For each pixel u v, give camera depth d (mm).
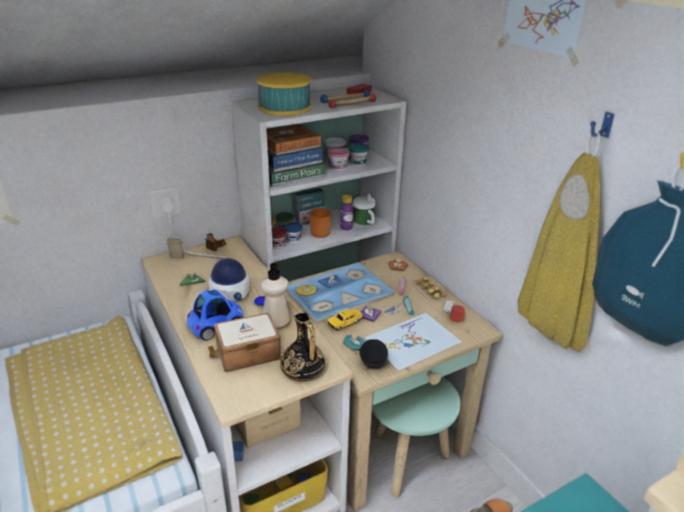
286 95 1514
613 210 1169
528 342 1489
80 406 1389
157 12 1349
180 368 1543
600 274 1189
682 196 998
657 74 1022
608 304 1180
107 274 1713
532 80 1273
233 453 1367
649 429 1219
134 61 1626
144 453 1265
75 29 1333
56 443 1288
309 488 1489
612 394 1285
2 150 1422
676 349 1118
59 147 1485
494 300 1569
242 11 1461
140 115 1550
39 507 1161
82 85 1644
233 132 1707
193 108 1613
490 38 1354
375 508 1629
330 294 1663
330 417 1456
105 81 1689
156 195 1667
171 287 1591
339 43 1913
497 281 1540
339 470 1491
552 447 1503
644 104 1056
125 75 1722
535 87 1270
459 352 1475
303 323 1227
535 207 1355
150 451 1265
